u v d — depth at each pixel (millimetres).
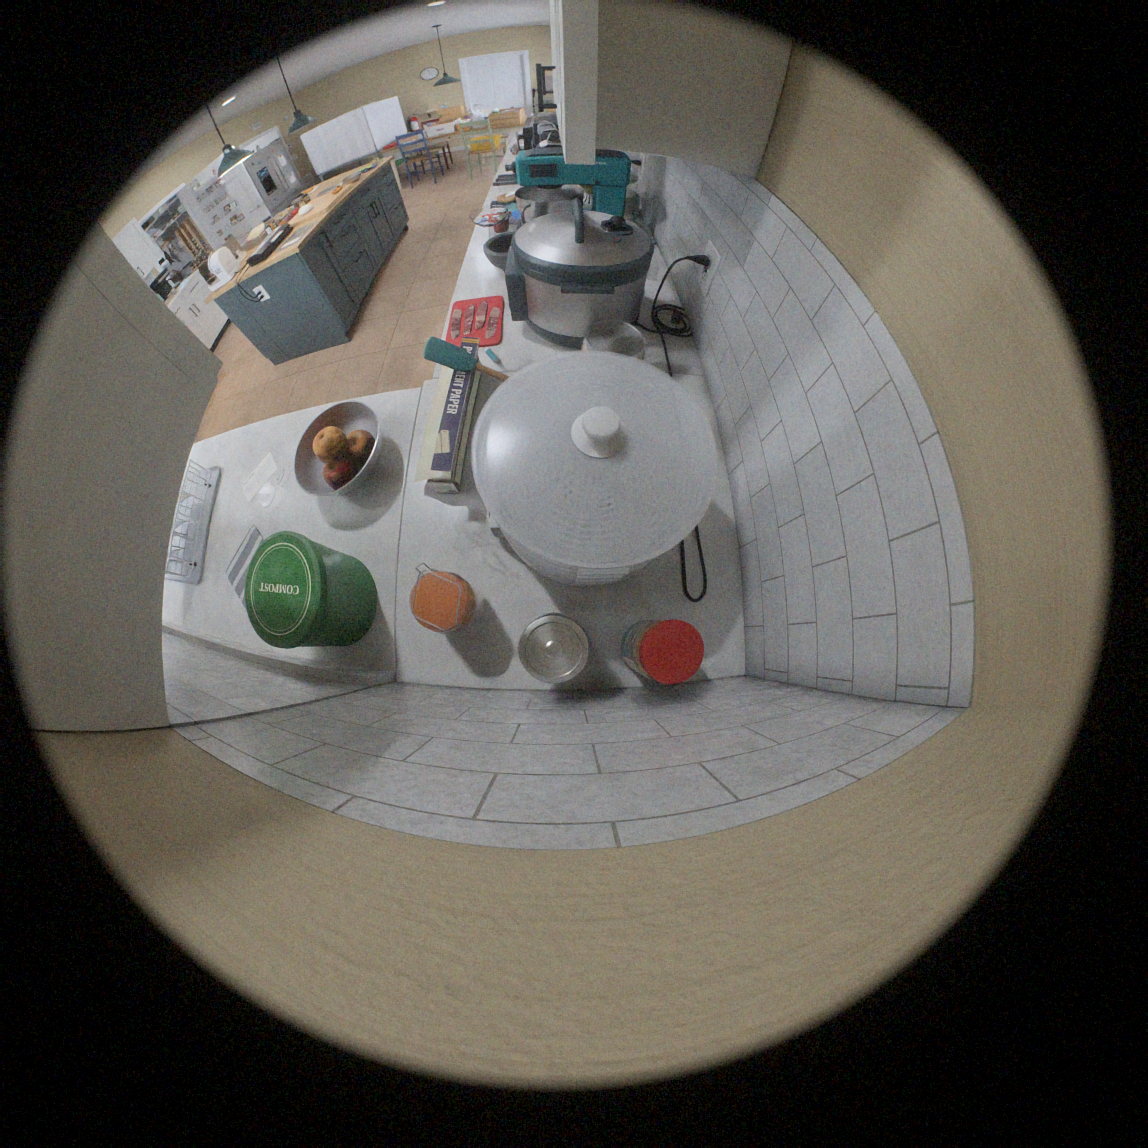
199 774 101
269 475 718
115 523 109
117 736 69
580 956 53
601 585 595
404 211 2134
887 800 88
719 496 674
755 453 560
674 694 501
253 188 1342
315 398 1864
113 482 104
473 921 70
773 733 253
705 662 599
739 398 593
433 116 2437
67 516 58
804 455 415
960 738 93
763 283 417
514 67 1624
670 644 444
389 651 617
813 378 363
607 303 618
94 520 86
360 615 580
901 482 237
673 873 98
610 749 280
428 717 376
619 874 103
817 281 290
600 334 586
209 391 197
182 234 1337
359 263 1774
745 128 207
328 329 1803
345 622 536
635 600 631
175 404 159
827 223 223
